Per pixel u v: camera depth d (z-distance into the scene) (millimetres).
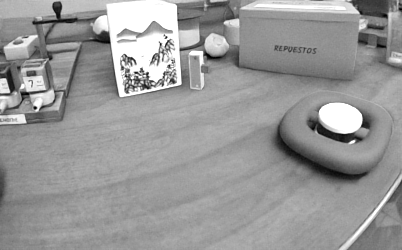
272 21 345
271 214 109
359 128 152
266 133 204
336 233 79
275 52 347
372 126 147
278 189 131
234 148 187
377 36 393
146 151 186
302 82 306
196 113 254
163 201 127
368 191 103
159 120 240
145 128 224
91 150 180
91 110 253
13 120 195
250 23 365
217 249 86
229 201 126
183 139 205
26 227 80
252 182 142
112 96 294
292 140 160
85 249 77
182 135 212
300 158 160
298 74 329
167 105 273
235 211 116
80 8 606
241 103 270
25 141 173
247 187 138
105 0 635
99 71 381
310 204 109
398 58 280
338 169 122
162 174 157
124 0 659
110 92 305
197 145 195
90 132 208
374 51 375
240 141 197
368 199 96
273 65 351
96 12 599
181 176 155
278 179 141
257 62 366
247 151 181
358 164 113
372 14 710
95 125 222
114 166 162
